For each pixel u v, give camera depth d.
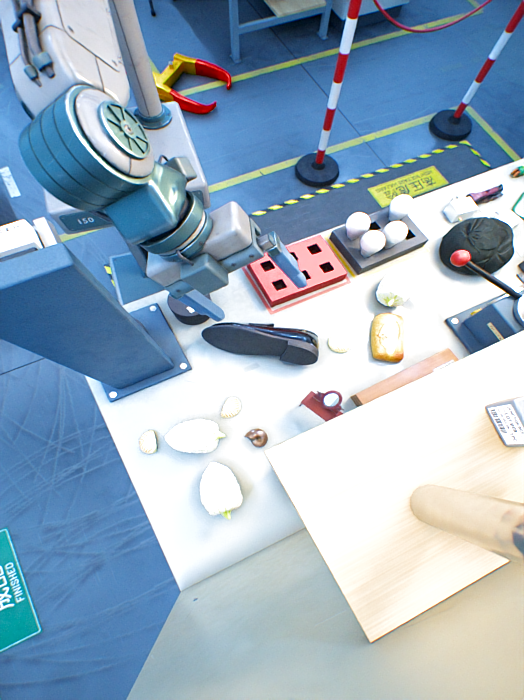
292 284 0.907
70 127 0.220
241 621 0.474
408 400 0.387
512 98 2.326
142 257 1.411
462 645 0.271
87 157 0.229
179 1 2.489
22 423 1.580
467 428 0.380
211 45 2.366
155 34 2.377
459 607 0.313
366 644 0.320
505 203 1.061
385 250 0.949
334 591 0.440
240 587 0.596
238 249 0.331
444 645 0.279
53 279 0.382
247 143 2.121
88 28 0.249
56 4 0.230
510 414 0.354
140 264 1.453
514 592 0.301
